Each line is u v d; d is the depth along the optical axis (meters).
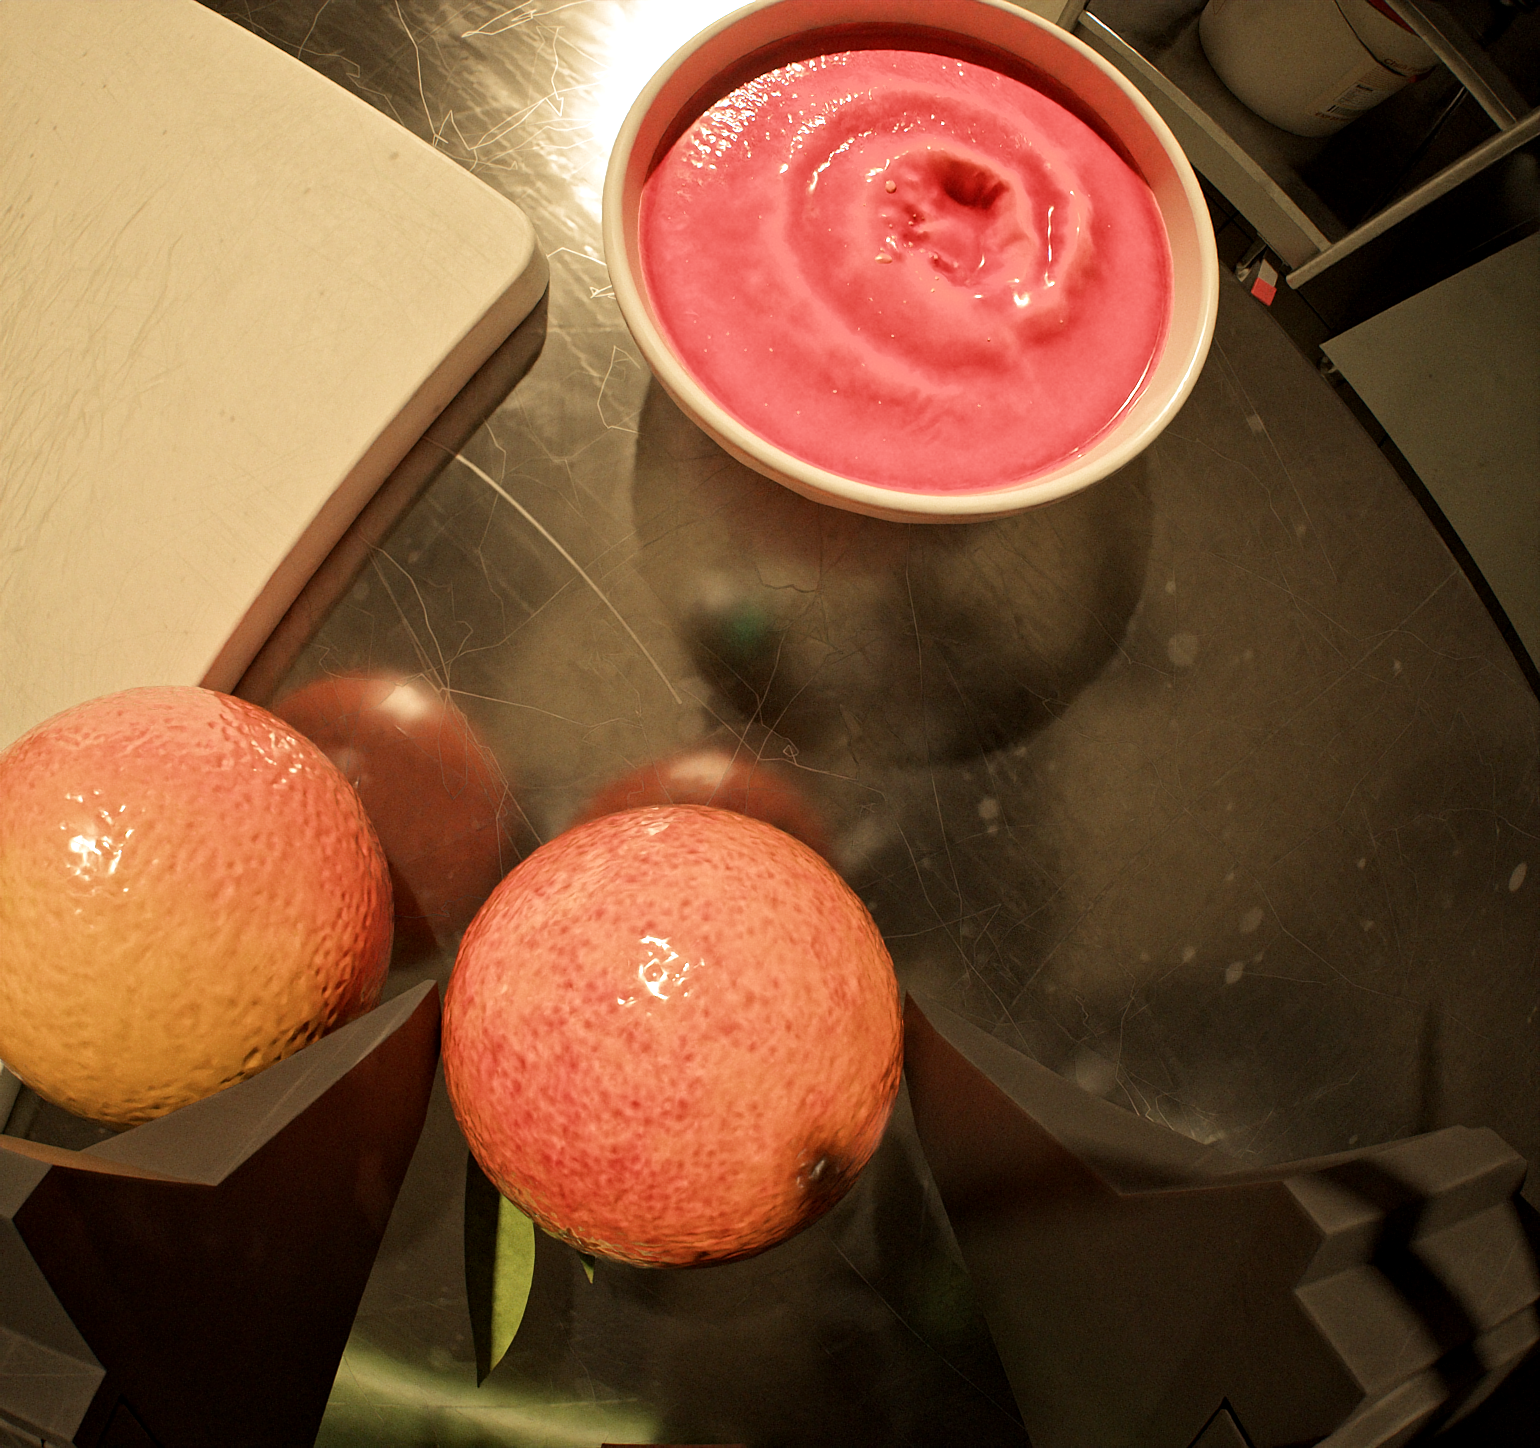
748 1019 0.093
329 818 0.114
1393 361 0.794
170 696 0.108
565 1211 0.091
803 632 0.156
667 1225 0.090
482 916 0.111
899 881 0.159
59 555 0.135
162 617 0.137
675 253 0.119
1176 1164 0.070
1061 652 0.157
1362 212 0.771
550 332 0.150
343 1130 0.081
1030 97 0.119
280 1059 0.098
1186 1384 0.052
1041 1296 0.076
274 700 0.153
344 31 0.143
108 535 0.135
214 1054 0.090
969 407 0.121
